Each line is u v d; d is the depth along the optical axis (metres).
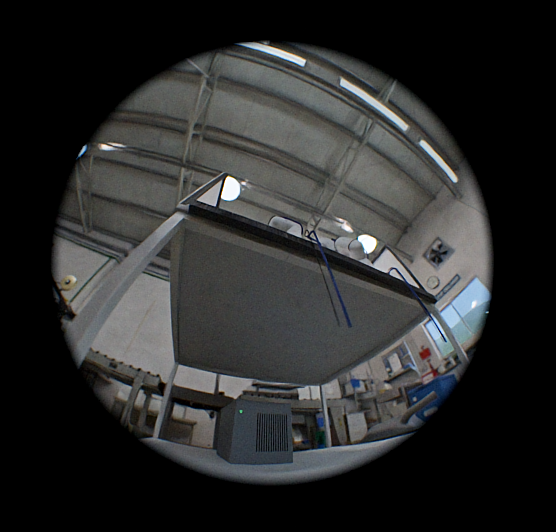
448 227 3.609
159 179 4.039
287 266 0.642
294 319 0.844
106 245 4.121
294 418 2.564
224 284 0.699
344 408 3.529
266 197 4.506
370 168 3.973
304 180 4.336
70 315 1.298
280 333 0.924
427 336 3.471
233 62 2.476
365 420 2.759
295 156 3.976
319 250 0.584
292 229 0.832
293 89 2.887
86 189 3.808
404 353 2.544
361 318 0.853
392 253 1.247
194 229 0.512
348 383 3.827
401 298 0.715
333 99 2.952
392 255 1.263
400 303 0.790
